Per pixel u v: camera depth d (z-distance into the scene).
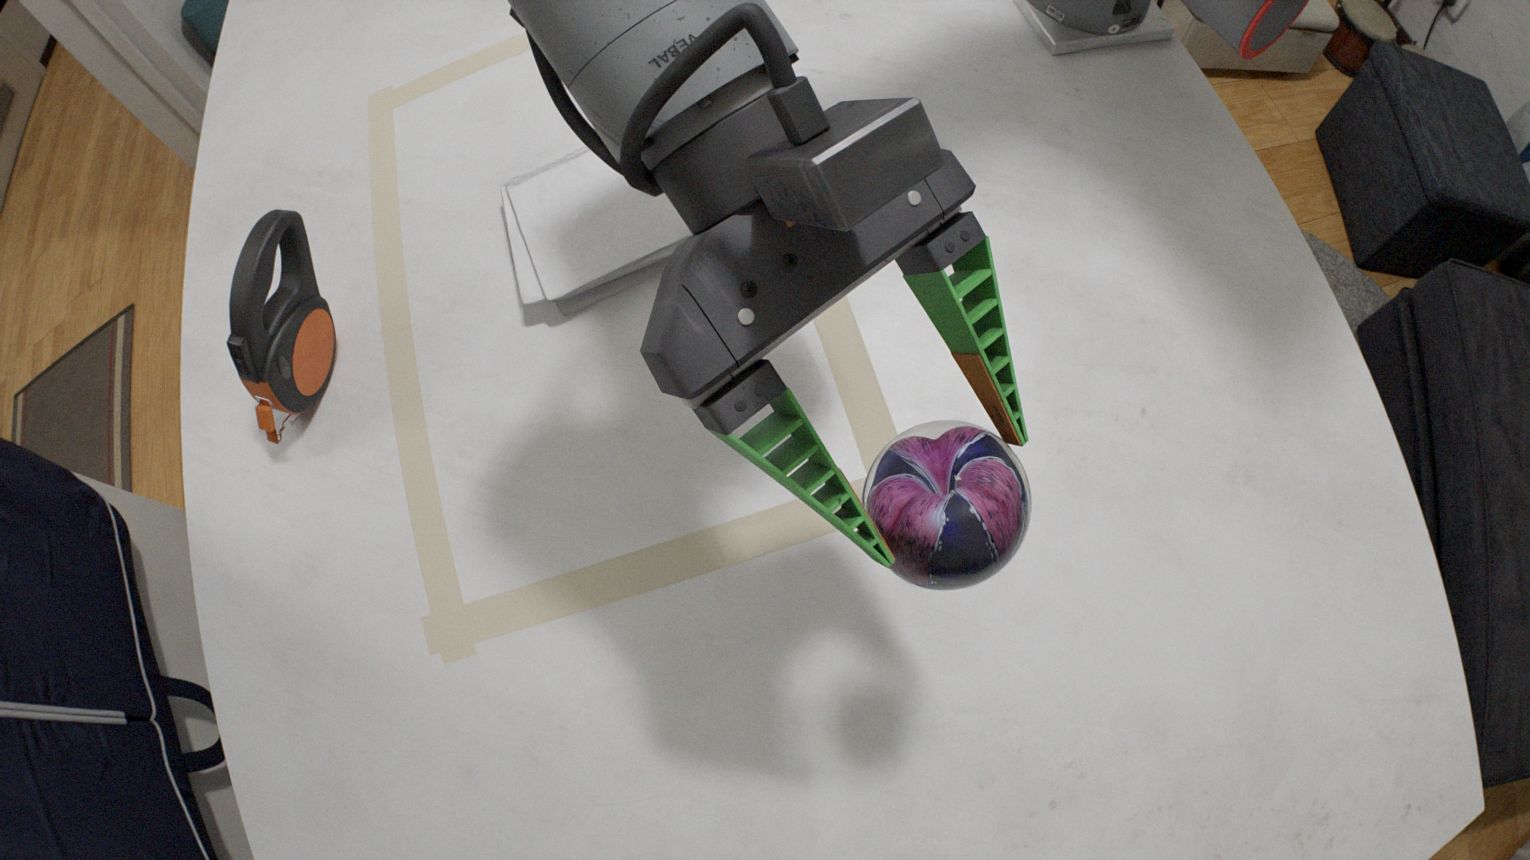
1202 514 0.563
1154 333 0.602
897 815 0.524
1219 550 0.555
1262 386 0.585
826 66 0.683
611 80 0.242
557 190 0.624
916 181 0.219
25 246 1.660
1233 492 0.565
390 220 0.671
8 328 1.577
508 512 0.594
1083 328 0.606
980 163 0.648
